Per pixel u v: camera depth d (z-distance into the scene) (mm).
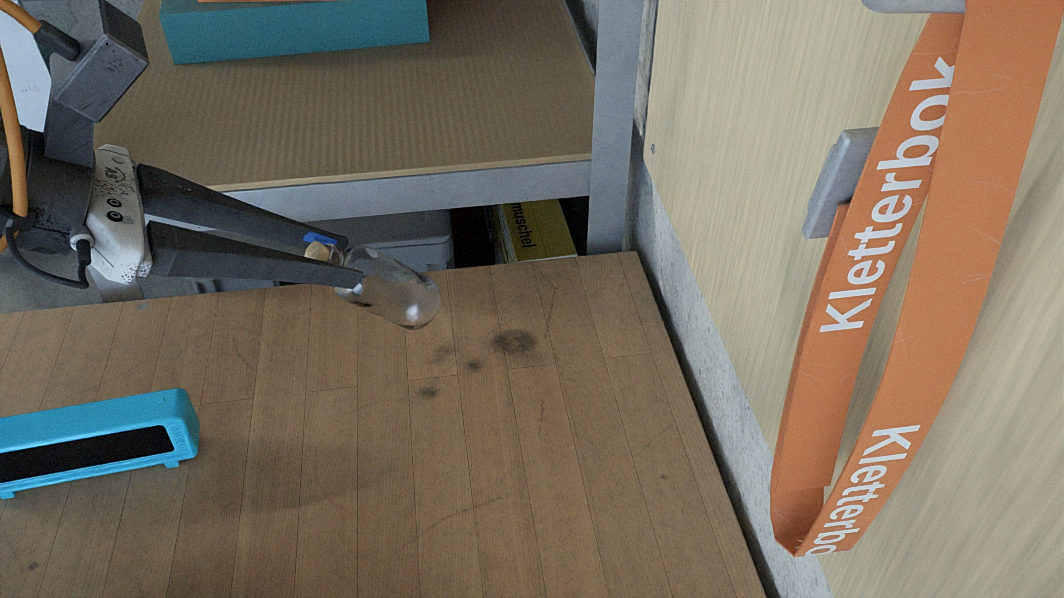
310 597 590
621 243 877
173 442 654
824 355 338
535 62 931
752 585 596
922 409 296
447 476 661
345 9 923
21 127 439
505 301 804
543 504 643
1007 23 219
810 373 343
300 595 591
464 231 1345
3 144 410
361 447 682
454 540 621
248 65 927
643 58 801
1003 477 307
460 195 812
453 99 875
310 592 593
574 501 645
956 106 228
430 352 756
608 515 636
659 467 667
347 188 788
